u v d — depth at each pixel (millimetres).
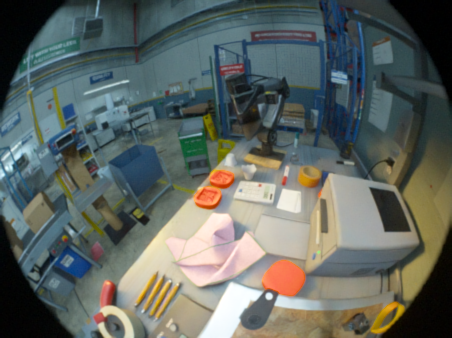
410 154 156
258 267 291
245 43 1852
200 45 4102
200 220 442
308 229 349
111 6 1871
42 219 376
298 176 558
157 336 105
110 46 3246
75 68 2409
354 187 239
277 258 304
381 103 342
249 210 462
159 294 223
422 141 117
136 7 3099
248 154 756
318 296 181
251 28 3126
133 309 165
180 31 3900
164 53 4769
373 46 242
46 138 2129
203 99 5466
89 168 2473
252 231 390
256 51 3602
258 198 483
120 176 1286
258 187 528
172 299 217
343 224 175
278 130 3634
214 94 2610
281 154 707
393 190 188
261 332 102
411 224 92
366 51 325
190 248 341
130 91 5586
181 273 285
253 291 175
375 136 435
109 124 1155
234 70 2247
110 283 190
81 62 2536
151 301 199
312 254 248
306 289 209
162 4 3046
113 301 164
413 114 105
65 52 1511
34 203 331
